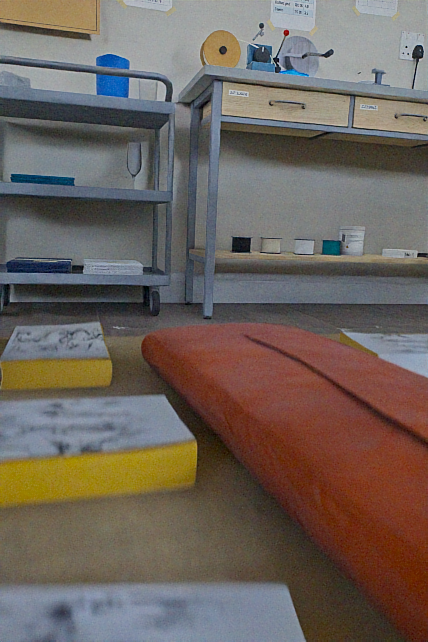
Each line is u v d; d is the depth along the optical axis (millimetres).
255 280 2560
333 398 368
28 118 2160
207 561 269
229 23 2328
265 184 2499
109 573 257
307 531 272
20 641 177
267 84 1972
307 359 456
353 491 253
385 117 2114
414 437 305
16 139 2206
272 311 2348
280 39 2394
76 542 280
